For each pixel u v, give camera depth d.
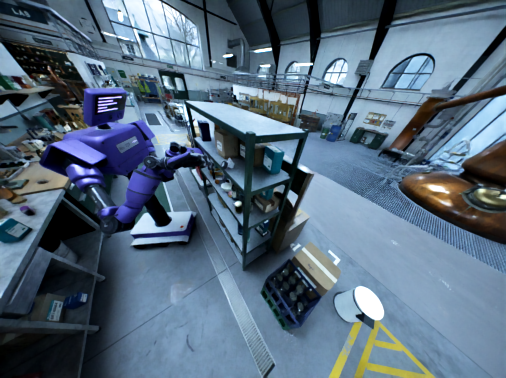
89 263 1.391
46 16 7.042
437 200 3.170
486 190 2.734
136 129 1.186
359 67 6.883
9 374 0.858
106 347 1.091
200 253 1.786
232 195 1.210
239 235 1.532
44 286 1.208
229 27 11.437
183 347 1.141
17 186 1.222
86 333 1.037
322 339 1.286
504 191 2.519
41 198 1.179
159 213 1.608
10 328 0.704
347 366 1.173
